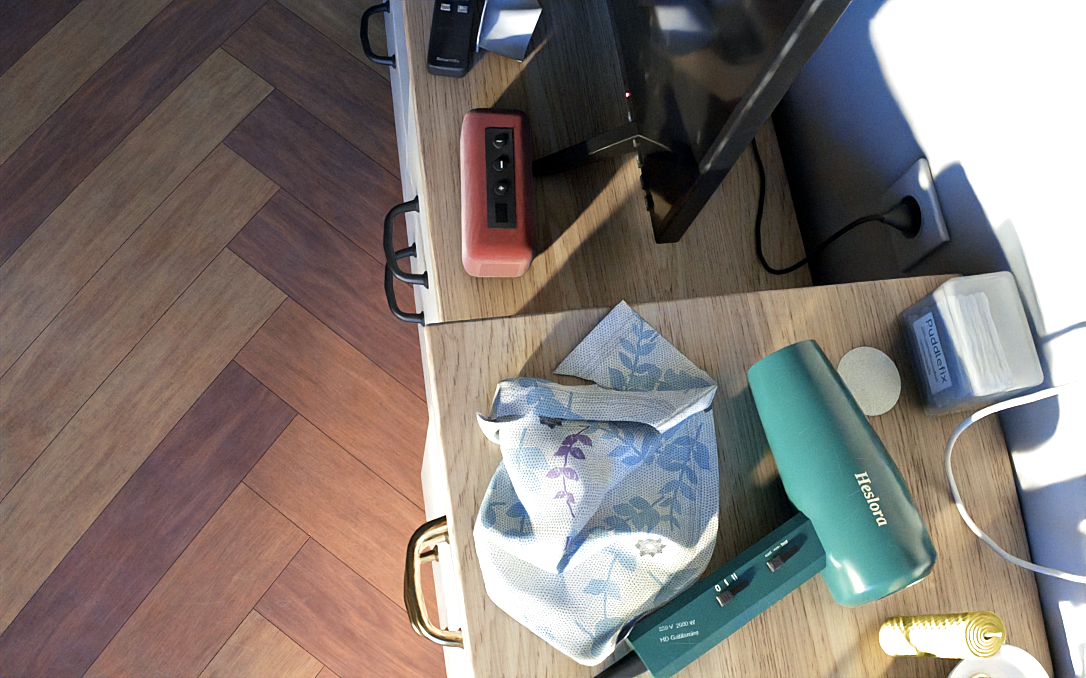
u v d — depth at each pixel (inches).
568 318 28.89
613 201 40.72
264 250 59.10
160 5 62.77
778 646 27.09
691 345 29.24
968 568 28.60
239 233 59.16
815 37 24.17
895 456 29.25
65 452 53.90
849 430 26.09
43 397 54.55
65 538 52.57
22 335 55.33
